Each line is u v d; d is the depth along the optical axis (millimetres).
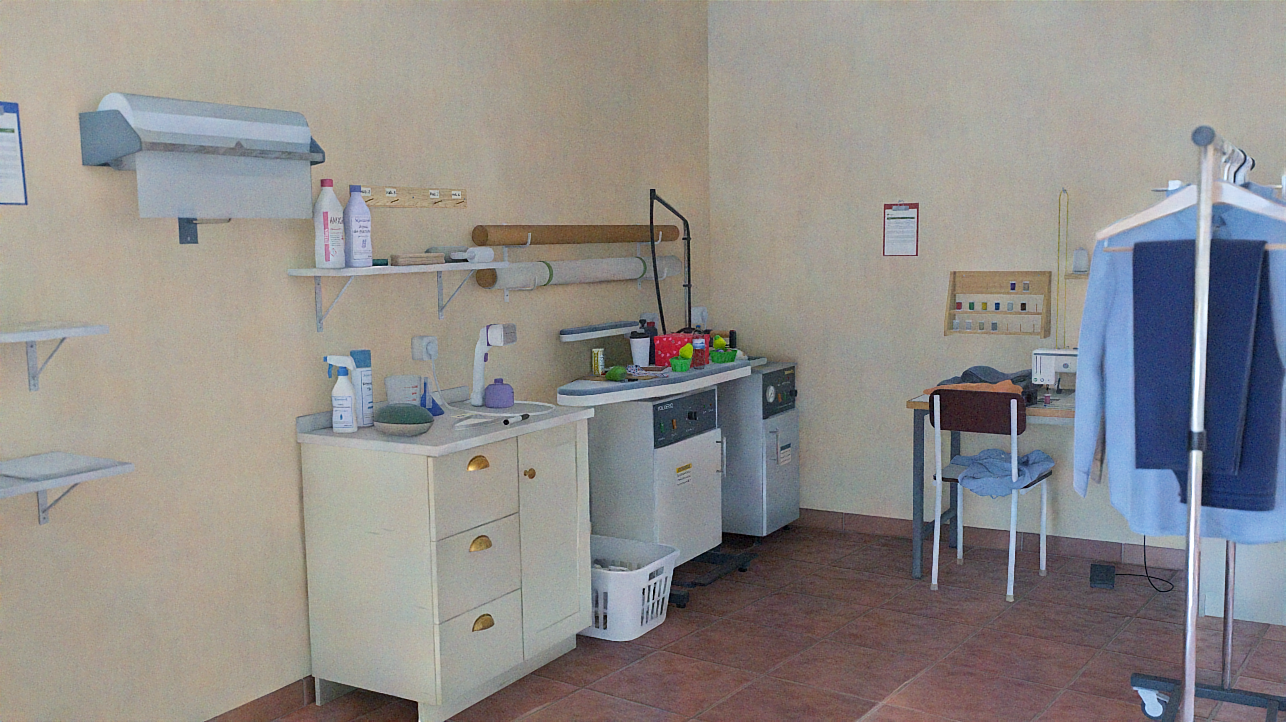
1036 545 5272
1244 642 4108
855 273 5579
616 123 5138
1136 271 2438
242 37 3380
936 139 5321
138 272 3117
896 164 5425
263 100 3455
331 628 3624
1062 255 5098
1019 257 5190
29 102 2842
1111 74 4926
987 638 4190
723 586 4863
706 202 5900
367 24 3809
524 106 4556
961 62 5231
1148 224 2584
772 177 5742
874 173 5482
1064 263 5097
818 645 4147
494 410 4012
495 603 3633
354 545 3539
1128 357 2652
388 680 3524
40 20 2858
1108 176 4972
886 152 5443
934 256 5380
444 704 3550
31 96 2846
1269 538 2512
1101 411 2675
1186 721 2383
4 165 2784
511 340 4073
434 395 4135
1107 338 2669
